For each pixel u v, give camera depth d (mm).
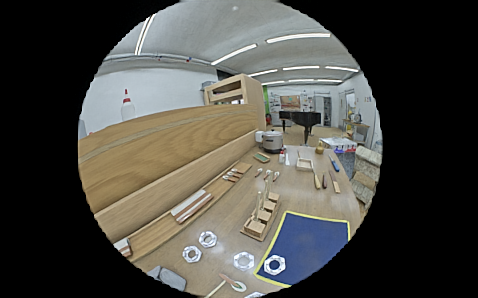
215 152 499
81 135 506
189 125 412
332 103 4059
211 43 1662
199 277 99
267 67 3399
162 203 293
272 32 1229
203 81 2992
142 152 268
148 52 1211
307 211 229
